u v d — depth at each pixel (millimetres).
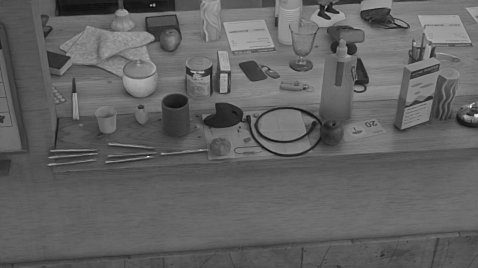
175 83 2585
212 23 2738
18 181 2417
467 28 2874
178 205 2549
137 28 2838
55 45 2746
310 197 2591
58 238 2581
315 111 2483
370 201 2632
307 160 2326
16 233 2548
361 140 2378
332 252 2732
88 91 2544
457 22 2901
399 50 2756
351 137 2386
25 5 2059
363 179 2567
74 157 2298
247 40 2786
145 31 2824
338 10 2915
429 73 2324
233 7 4711
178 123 2345
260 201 2578
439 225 2739
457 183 2625
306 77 2623
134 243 2633
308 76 2628
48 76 2299
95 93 2537
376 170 2549
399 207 2664
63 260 2636
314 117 2455
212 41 2781
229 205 2574
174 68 2651
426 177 2592
